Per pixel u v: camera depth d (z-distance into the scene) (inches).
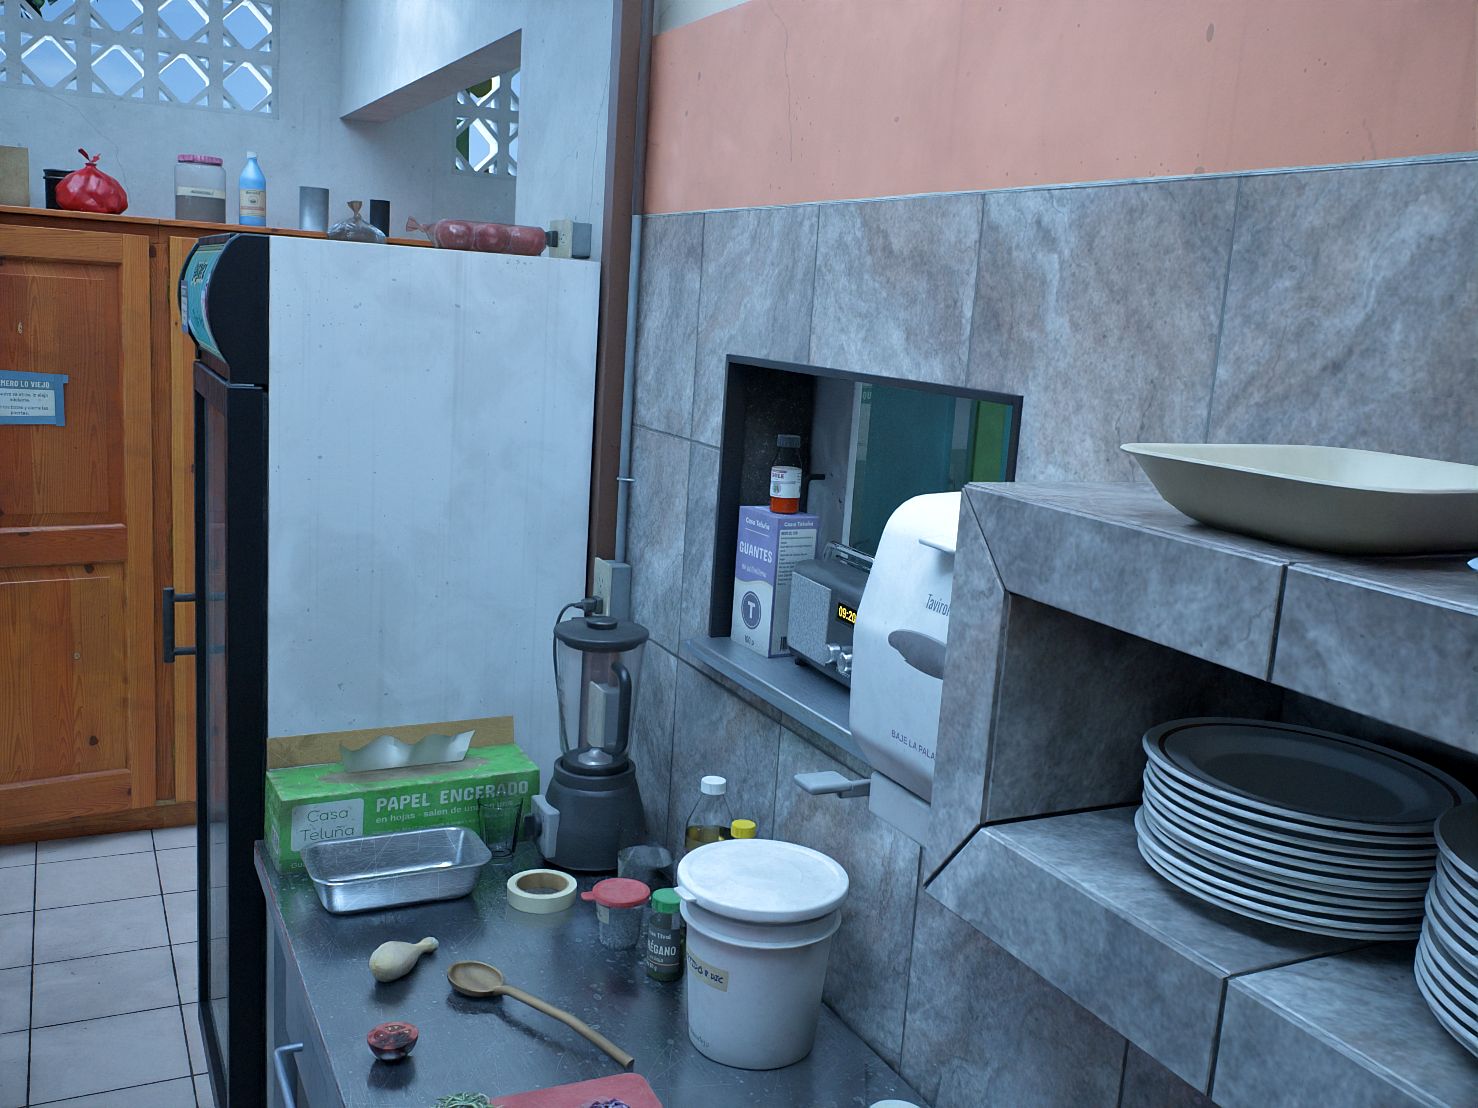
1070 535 34.80
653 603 89.61
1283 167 43.28
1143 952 32.76
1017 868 37.05
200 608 105.10
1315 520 29.53
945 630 46.75
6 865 158.26
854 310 66.18
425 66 140.98
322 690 88.47
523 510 92.33
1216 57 45.67
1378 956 31.99
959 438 241.27
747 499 81.24
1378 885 31.09
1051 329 53.09
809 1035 64.48
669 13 90.86
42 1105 113.94
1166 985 32.09
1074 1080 52.87
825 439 81.23
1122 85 49.70
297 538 85.87
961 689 39.19
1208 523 32.94
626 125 89.28
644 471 90.48
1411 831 31.07
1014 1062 56.23
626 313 91.82
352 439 86.23
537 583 93.83
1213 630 30.54
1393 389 39.54
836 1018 68.44
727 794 80.18
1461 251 37.53
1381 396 39.90
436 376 87.87
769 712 75.15
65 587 157.90
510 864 84.12
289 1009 73.21
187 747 168.94
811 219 69.74
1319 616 27.95
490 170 198.94
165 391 160.86
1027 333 54.41
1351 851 31.09
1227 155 45.33
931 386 60.21
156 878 157.55
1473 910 26.44
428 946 71.76
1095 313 50.82
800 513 78.30
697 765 83.91
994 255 56.21
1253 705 42.75
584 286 91.22
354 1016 65.58
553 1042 64.49
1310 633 28.16
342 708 89.31
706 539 82.00
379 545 88.32
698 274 82.17
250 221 164.69
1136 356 48.94
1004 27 55.78
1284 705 43.34
